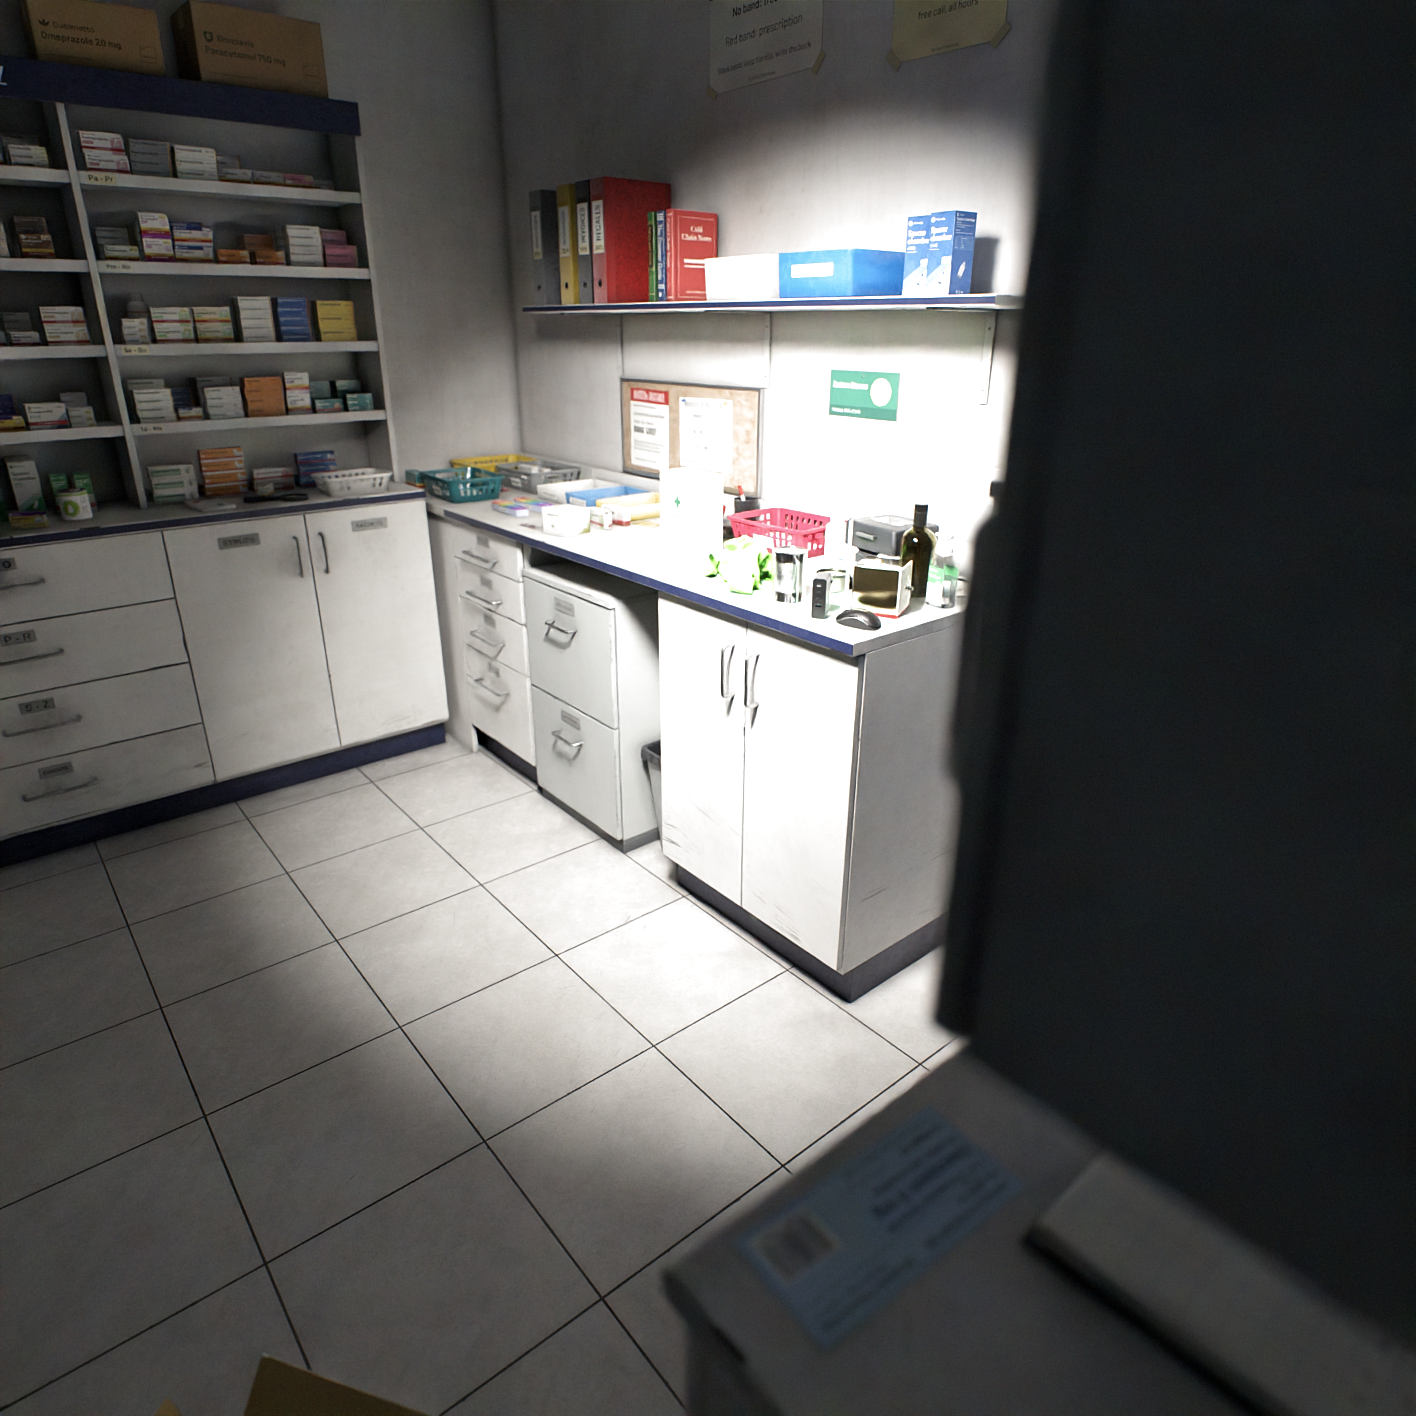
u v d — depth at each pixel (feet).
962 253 6.141
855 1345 1.776
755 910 7.385
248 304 9.167
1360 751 0.779
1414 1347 0.857
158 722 9.053
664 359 9.582
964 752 1.113
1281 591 0.797
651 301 8.601
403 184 10.391
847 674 5.964
